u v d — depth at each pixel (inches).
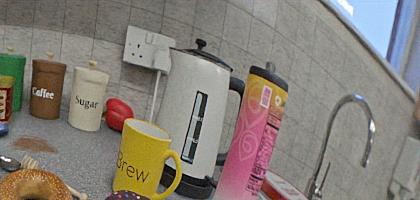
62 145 20.39
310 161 20.58
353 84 13.34
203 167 15.60
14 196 10.91
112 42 25.83
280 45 18.19
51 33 27.51
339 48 13.27
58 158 18.19
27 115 26.04
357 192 16.87
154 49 23.23
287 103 20.09
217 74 13.49
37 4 26.63
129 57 24.43
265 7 17.50
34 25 27.70
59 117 27.10
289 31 16.93
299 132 20.35
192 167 15.73
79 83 23.16
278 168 23.21
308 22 14.99
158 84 25.85
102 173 17.23
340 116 16.06
